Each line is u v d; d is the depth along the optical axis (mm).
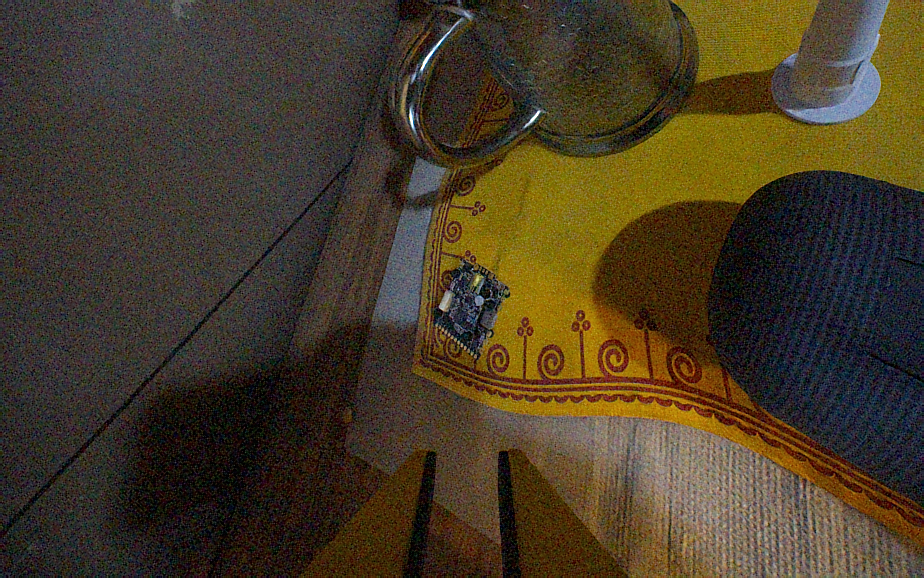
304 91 282
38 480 178
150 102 209
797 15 178
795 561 122
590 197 192
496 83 250
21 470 173
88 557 192
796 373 88
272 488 234
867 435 82
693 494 138
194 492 229
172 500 220
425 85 118
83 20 187
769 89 172
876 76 152
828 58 131
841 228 90
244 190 249
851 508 121
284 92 269
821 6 119
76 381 187
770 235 98
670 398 148
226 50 239
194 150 226
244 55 247
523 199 211
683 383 148
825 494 124
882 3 108
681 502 139
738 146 170
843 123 155
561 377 168
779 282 92
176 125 218
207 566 235
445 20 122
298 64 277
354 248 274
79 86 186
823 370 84
